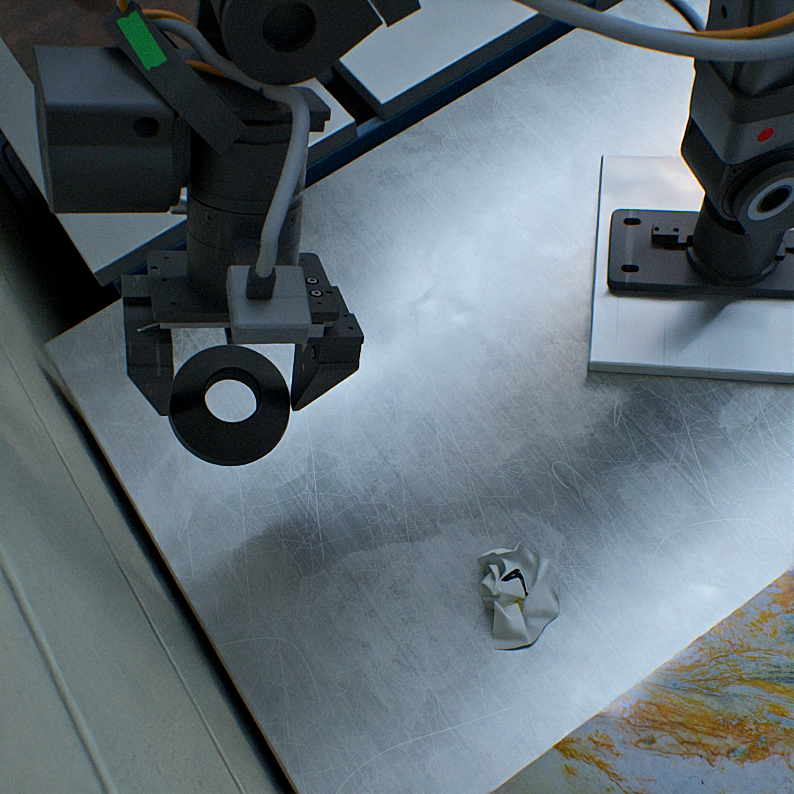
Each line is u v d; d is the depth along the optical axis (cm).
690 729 56.7
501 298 73.0
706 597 60.3
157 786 36.1
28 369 70.5
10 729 26.3
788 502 62.5
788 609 59.3
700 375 67.2
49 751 28.0
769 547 61.3
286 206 37.4
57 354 75.9
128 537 66.3
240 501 67.7
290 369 72.4
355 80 86.7
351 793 57.6
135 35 39.7
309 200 80.1
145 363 48.4
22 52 93.8
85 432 78.8
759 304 68.1
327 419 70.0
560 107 81.3
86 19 94.9
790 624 58.8
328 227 78.4
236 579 65.0
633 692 58.1
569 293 72.4
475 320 72.3
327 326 50.2
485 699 59.1
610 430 66.6
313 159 84.5
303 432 69.7
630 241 70.9
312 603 63.5
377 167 80.8
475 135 81.1
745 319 67.7
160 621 58.0
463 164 79.7
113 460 70.7
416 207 78.2
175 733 44.0
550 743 57.4
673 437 65.7
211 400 72.0
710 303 68.7
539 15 87.5
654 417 66.6
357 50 87.9
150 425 71.7
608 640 59.9
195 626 70.2
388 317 73.5
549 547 63.2
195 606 64.5
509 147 80.0
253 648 62.6
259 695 61.1
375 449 68.3
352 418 69.7
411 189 79.2
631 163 75.7
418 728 58.8
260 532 66.4
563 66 83.5
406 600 62.8
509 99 82.5
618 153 78.2
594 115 80.4
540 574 60.4
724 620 59.5
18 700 28.2
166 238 81.3
